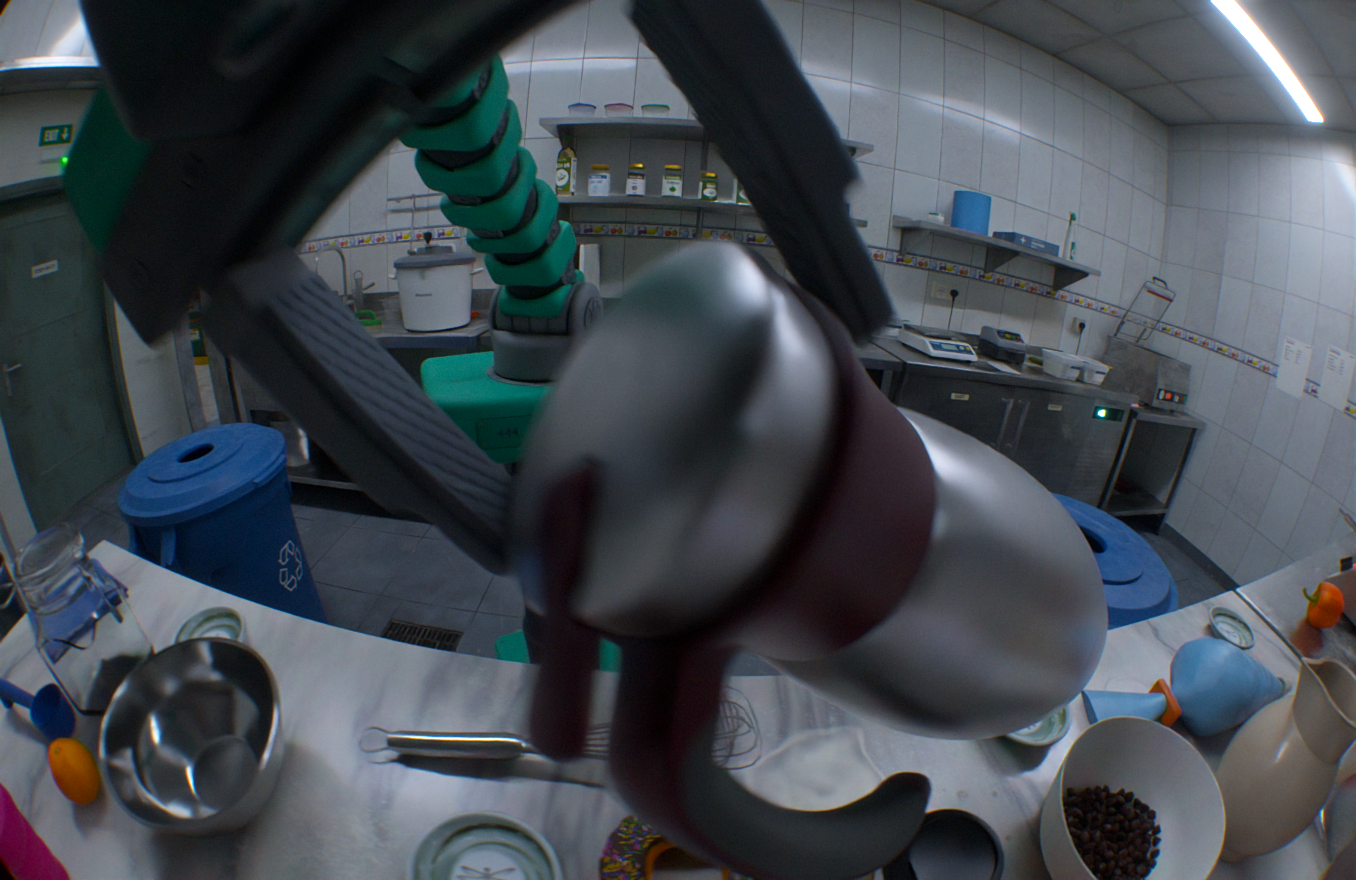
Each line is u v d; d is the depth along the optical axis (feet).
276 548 3.285
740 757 1.039
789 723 1.140
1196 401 6.421
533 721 0.193
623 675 0.241
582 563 0.206
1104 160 6.385
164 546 2.203
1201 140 5.002
